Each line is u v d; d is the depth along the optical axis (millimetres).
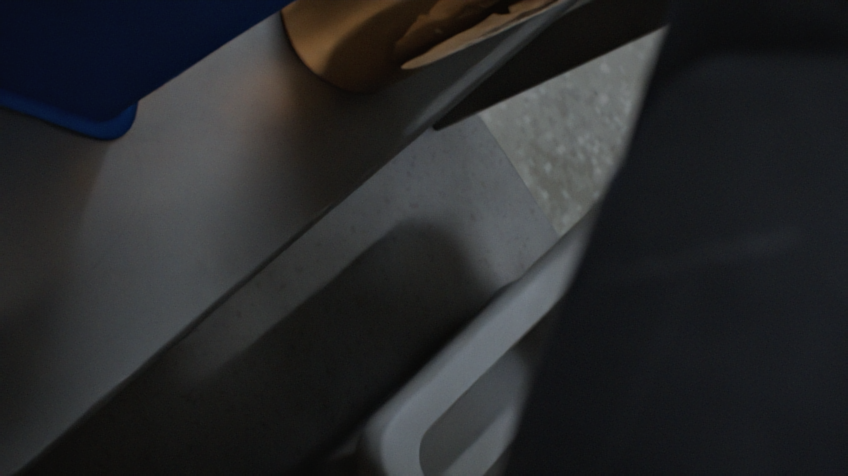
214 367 1047
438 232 1193
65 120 578
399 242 1168
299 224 635
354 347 1120
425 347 1159
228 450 1038
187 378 1033
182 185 606
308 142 648
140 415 1005
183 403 1027
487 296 1206
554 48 1097
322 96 658
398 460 934
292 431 1072
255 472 1046
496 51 725
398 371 1138
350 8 622
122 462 989
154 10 496
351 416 1104
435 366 982
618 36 1057
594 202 1602
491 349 998
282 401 1073
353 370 1115
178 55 525
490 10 588
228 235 614
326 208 646
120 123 591
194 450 1023
